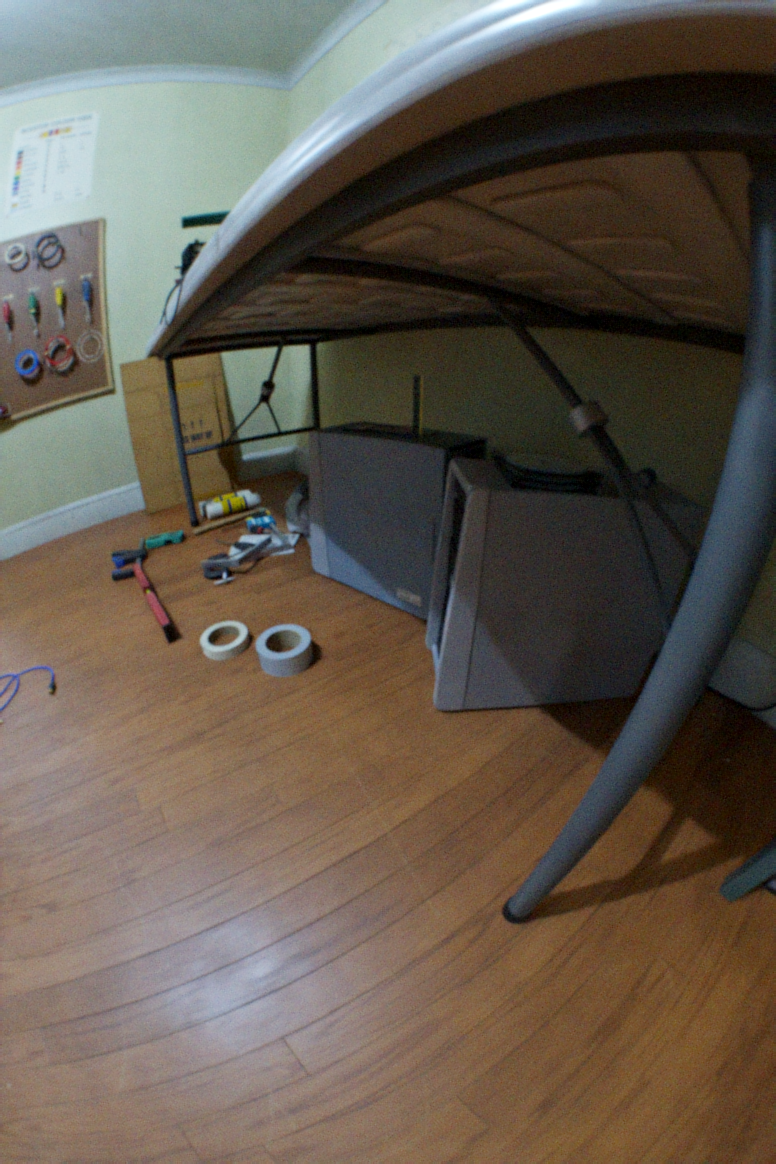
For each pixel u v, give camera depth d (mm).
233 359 1692
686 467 667
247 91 805
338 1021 303
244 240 250
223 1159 120
